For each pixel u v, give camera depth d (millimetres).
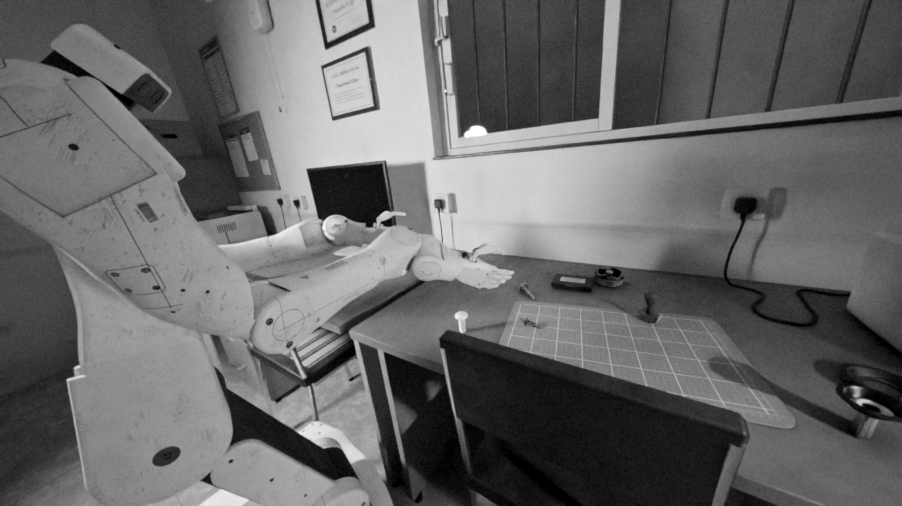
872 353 522
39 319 1906
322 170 1393
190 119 2416
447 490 1062
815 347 548
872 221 669
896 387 450
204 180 2164
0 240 1763
